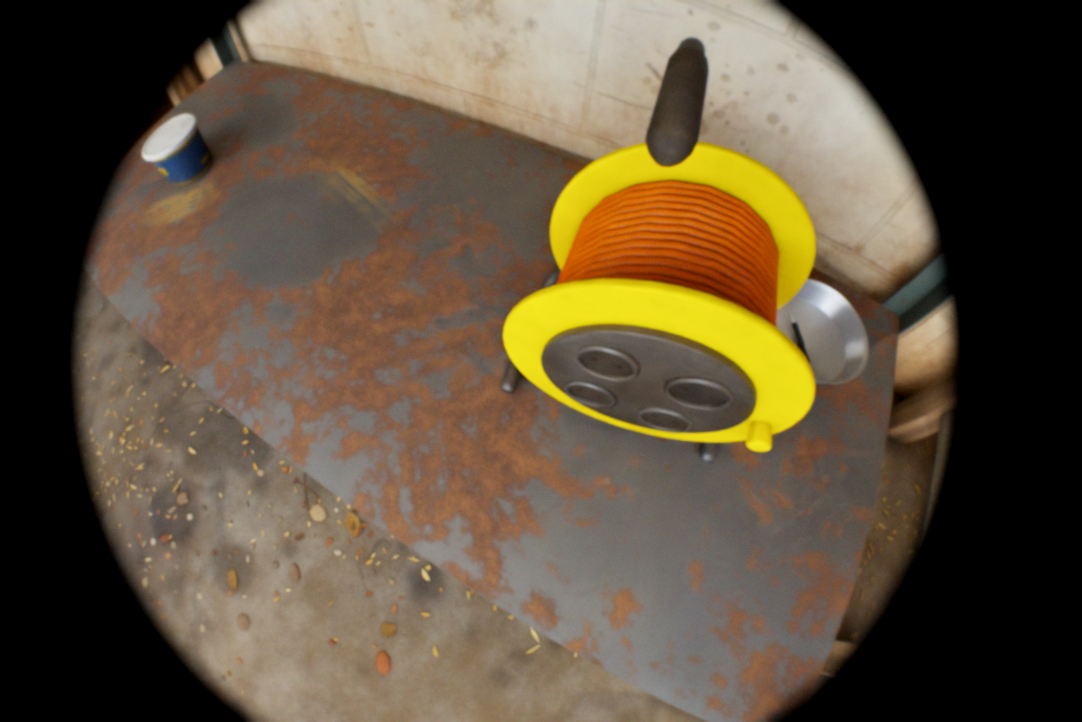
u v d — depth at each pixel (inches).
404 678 19.80
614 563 15.32
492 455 17.09
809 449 17.05
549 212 22.73
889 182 16.08
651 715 18.92
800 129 17.02
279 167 24.75
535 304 10.22
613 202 11.93
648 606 14.64
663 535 15.72
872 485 16.27
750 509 16.06
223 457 24.70
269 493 23.82
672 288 8.03
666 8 15.81
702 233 9.97
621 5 16.71
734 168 10.03
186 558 21.98
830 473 16.58
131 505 23.11
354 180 23.99
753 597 14.63
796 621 14.13
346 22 25.01
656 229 10.34
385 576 22.00
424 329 19.62
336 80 30.80
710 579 14.98
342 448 17.21
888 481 23.73
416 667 20.06
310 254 21.61
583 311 9.71
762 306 9.87
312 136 26.00
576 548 15.56
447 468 16.86
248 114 27.61
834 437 17.25
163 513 23.05
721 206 10.44
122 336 28.55
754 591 14.72
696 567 15.18
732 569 15.10
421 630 20.85
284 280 20.91
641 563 15.30
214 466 24.44
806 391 9.13
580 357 11.21
